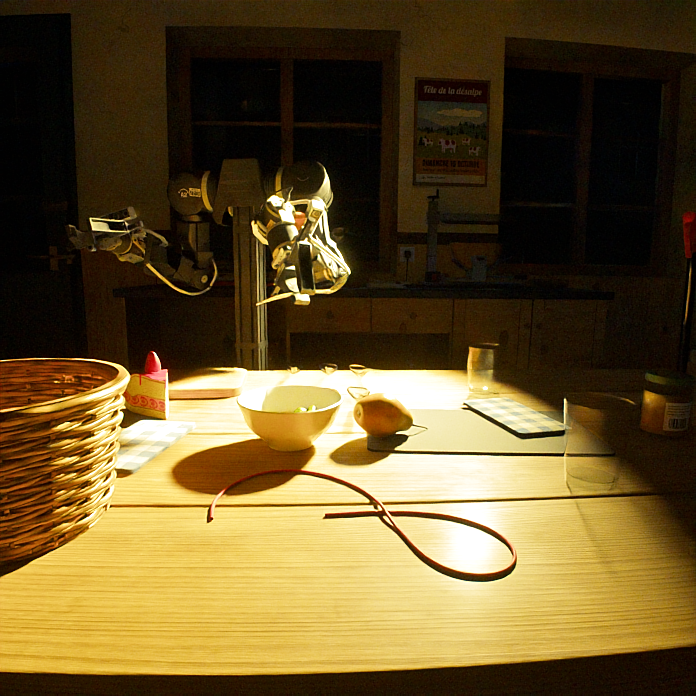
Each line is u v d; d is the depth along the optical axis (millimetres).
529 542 419
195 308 2829
